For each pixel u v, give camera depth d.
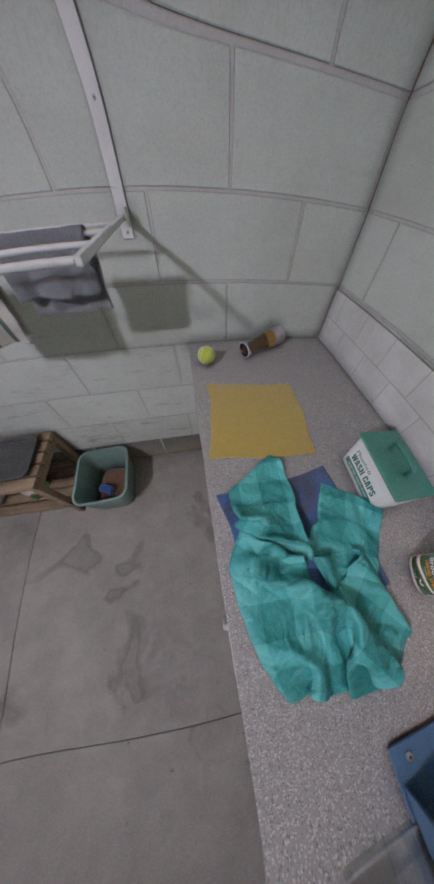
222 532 0.429
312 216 0.539
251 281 0.673
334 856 0.196
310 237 0.585
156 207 0.470
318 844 0.199
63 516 1.248
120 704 0.800
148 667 0.888
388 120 0.373
